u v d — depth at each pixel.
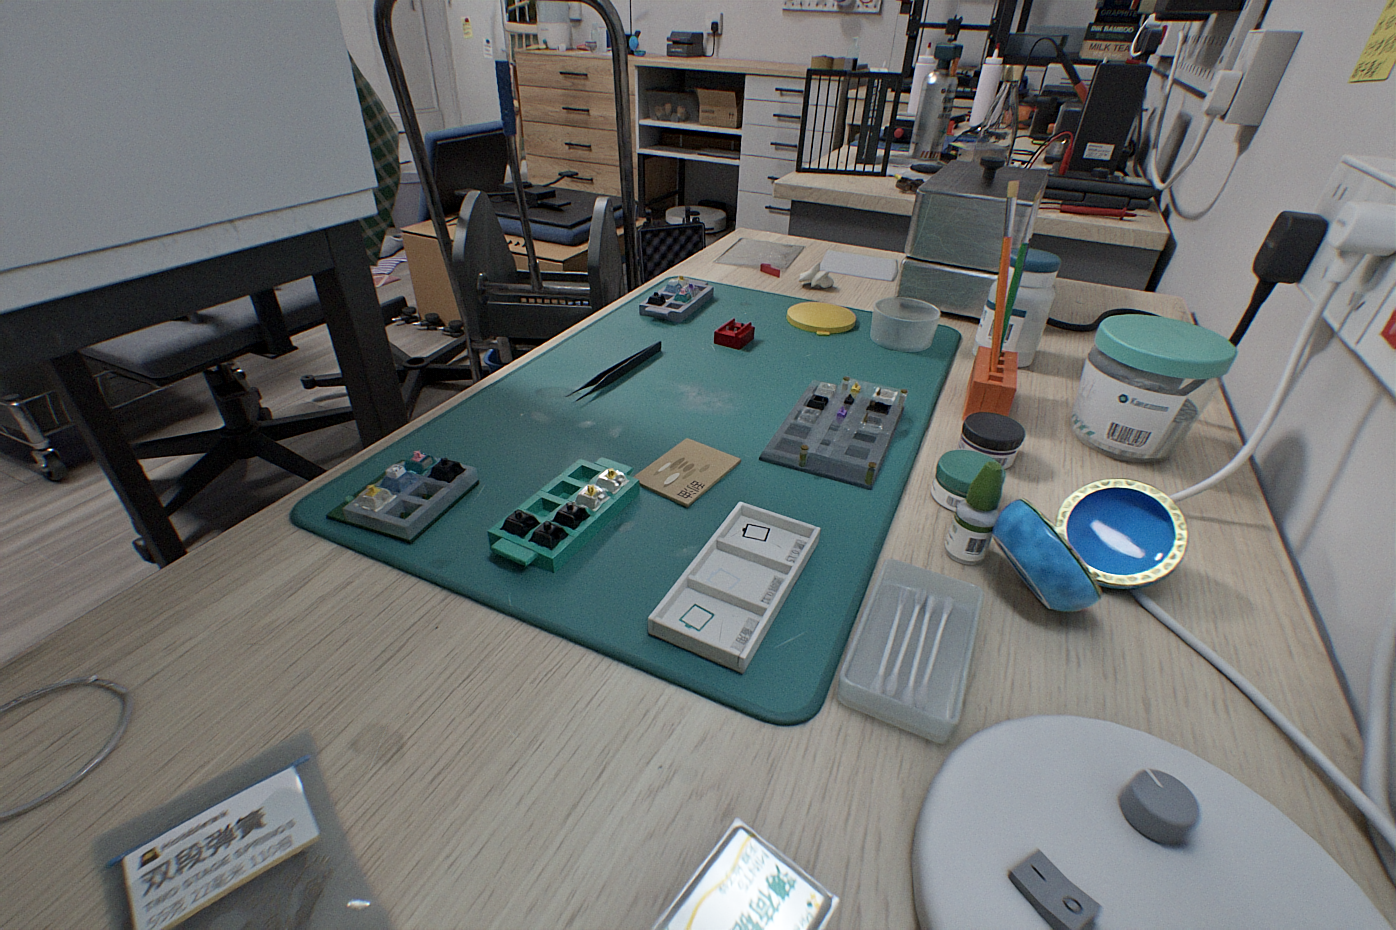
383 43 0.890
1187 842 0.227
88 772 0.254
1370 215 0.331
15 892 0.220
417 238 2.313
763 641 0.316
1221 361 0.412
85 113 0.330
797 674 0.301
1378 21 0.511
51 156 0.323
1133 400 0.435
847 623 0.327
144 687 0.287
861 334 0.629
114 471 0.884
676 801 0.253
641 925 0.219
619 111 0.944
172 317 0.404
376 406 0.562
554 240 2.225
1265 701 0.293
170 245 0.384
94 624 0.314
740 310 0.669
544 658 0.307
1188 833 0.226
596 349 0.581
